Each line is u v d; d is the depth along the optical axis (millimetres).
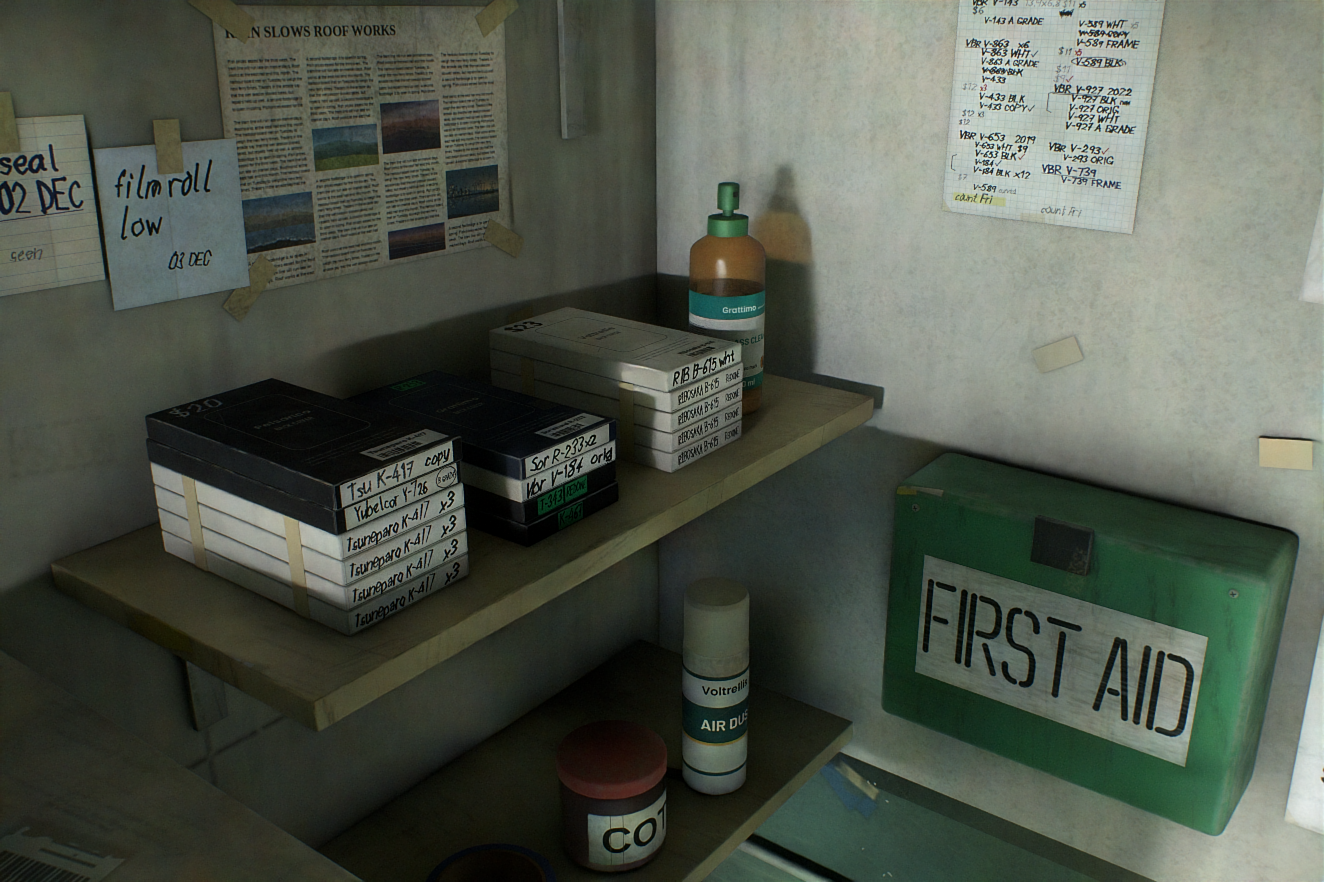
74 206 673
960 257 922
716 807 969
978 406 949
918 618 931
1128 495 885
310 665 600
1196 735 822
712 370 838
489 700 1051
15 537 689
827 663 1116
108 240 692
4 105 632
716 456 852
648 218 1080
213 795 490
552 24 935
